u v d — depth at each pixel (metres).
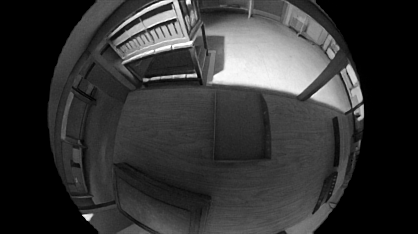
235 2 1.232
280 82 0.723
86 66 0.243
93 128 0.891
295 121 0.407
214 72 0.830
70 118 0.521
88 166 0.676
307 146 0.344
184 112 0.506
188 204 0.271
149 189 0.294
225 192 0.355
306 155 0.329
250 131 0.429
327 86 0.611
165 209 0.266
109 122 0.843
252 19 1.324
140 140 0.487
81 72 0.218
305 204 0.189
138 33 0.334
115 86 0.599
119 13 0.088
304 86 0.675
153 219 0.240
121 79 0.499
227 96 0.501
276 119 0.431
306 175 0.284
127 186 0.309
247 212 0.294
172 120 0.501
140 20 0.250
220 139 0.436
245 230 0.239
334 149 0.241
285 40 0.978
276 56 0.841
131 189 0.303
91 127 0.914
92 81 0.350
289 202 0.252
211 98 0.513
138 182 0.307
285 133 0.399
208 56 0.916
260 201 0.306
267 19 1.389
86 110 1.024
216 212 0.319
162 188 0.323
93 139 0.821
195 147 0.443
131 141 0.493
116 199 0.268
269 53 0.863
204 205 0.259
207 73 0.835
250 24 1.194
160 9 0.224
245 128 0.437
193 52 0.481
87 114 1.057
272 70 0.775
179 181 0.395
